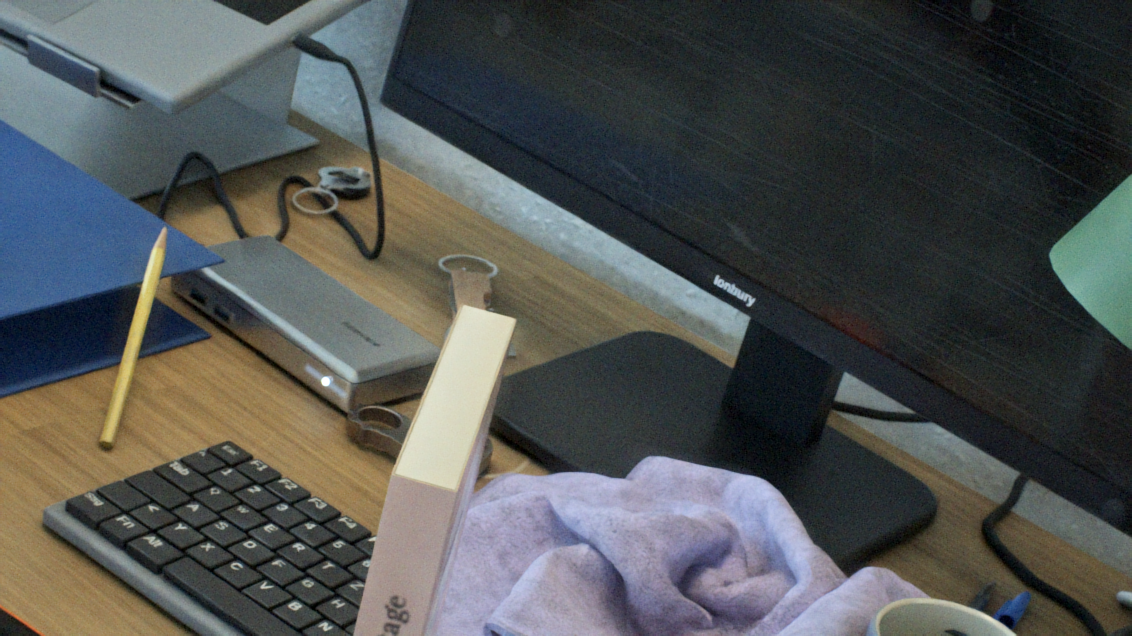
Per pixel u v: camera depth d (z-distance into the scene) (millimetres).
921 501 1276
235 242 1329
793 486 1253
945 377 1133
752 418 1314
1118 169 1062
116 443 1146
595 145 1243
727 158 1193
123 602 1022
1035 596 1233
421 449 743
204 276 1286
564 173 1259
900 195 1135
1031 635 1193
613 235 1246
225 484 1101
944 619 1021
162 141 1497
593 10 1232
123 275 1206
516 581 1079
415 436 750
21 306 1146
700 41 1193
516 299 1419
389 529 731
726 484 1193
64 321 1244
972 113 1104
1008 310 1107
